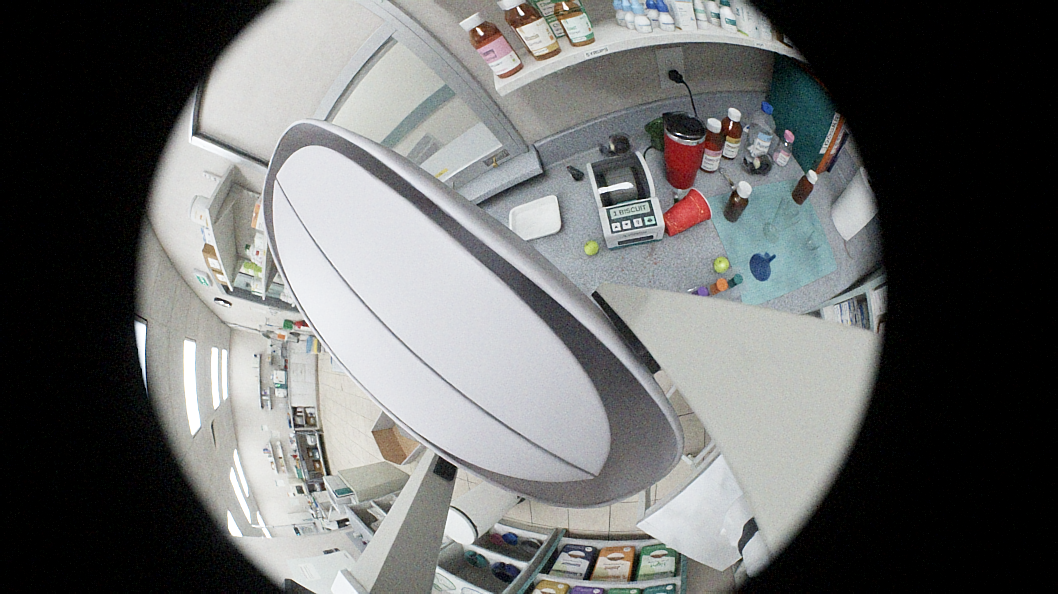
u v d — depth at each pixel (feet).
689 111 1.187
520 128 1.665
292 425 9.918
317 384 13.554
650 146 1.509
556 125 1.640
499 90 0.842
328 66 0.655
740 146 1.014
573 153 1.895
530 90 1.295
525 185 2.168
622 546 2.139
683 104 1.138
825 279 0.477
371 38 0.579
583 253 1.694
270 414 9.395
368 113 4.414
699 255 1.212
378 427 6.267
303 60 0.475
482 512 2.939
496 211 2.289
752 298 0.929
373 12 0.383
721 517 0.504
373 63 0.895
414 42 0.715
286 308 5.502
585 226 1.732
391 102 4.335
